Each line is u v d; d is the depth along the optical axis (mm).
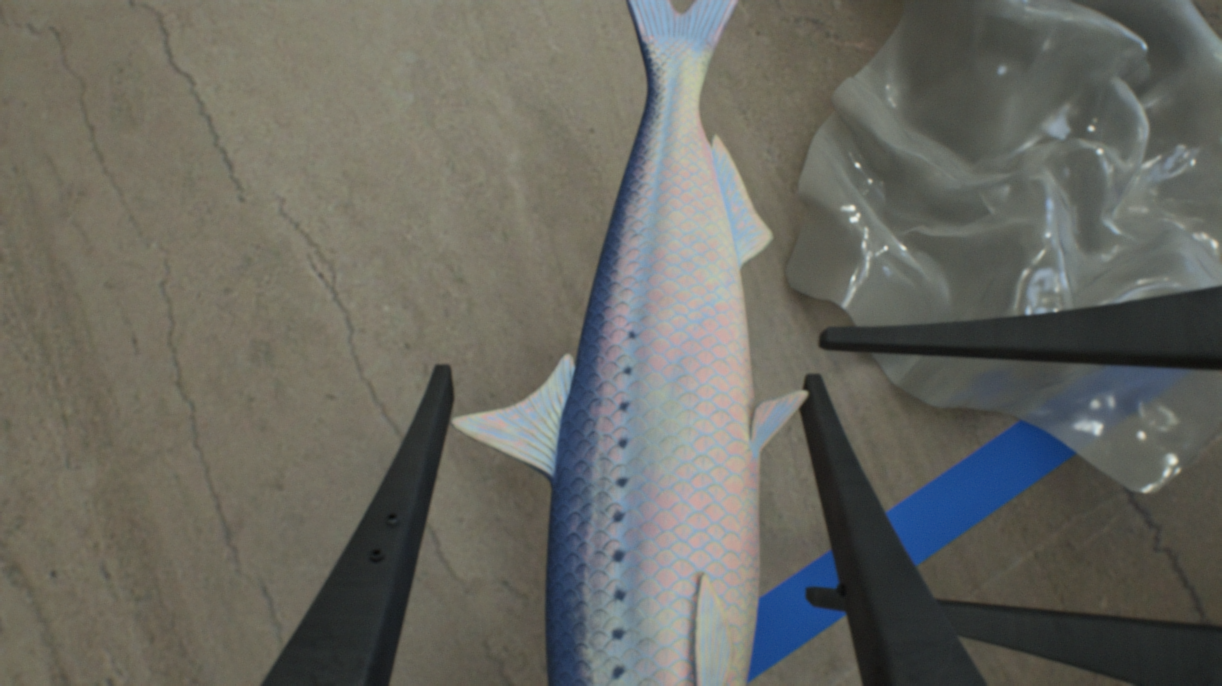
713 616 193
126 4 351
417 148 347
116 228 333
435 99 352
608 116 355
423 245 339
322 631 150
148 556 310
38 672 300
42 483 313
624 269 215
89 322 325
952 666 146
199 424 321
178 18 351
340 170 343
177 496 315
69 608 305
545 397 214
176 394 322
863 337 205
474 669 311
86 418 318
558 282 340
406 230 340
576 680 197
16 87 341
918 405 341
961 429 340
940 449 338
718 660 192
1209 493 342
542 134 352
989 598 328
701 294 212
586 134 353
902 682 144
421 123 349
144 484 315
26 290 326
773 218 351
